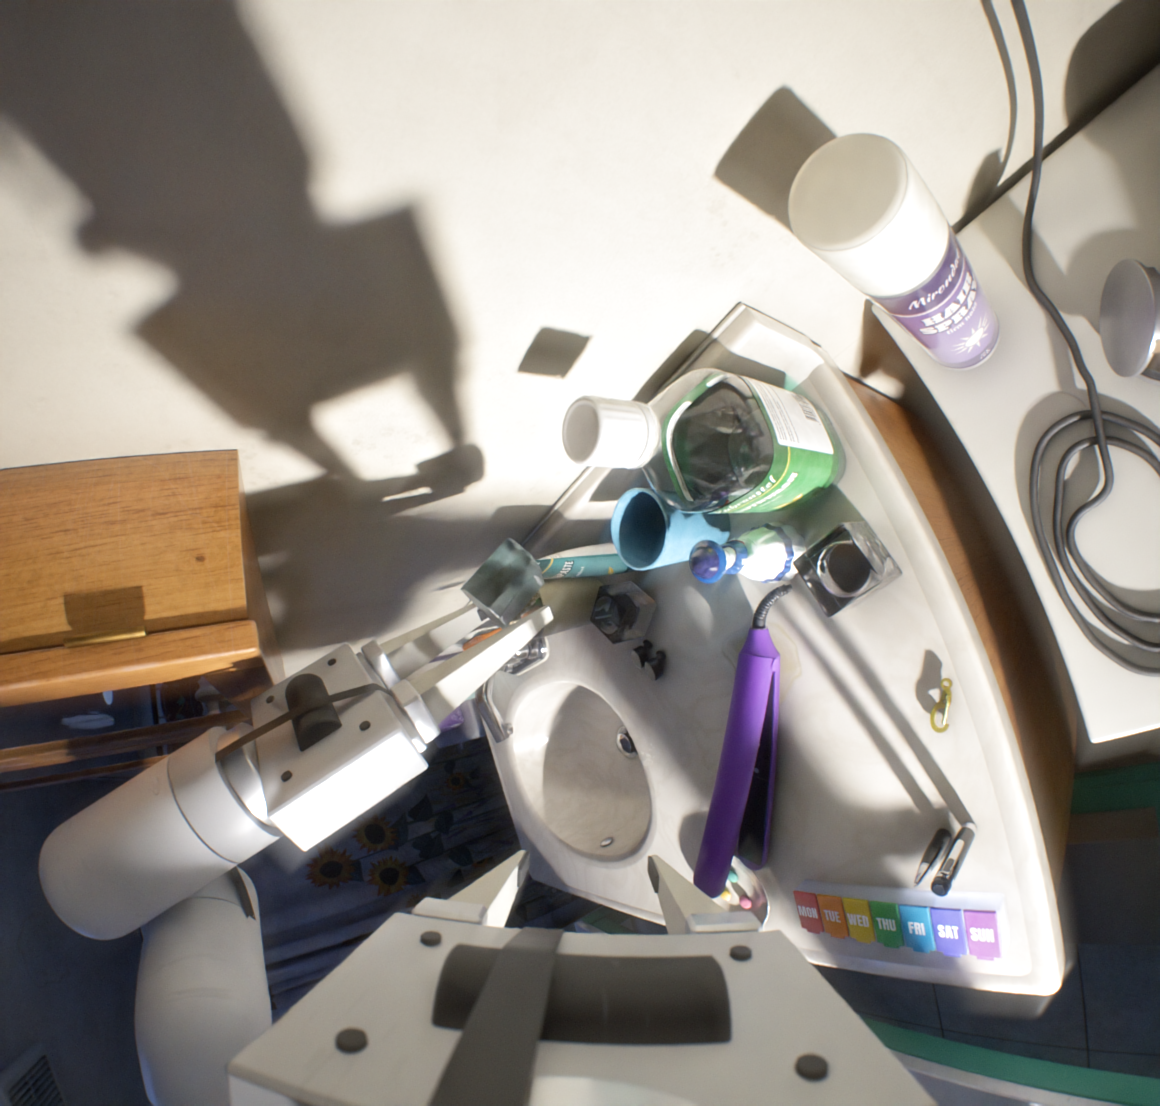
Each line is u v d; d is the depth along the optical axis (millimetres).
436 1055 63
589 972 81
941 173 185
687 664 488
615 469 416
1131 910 360
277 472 297
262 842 209
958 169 181
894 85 135
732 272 248
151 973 157
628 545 426
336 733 224
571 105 138
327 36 91
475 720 1180
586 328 267
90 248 117
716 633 450
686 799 508
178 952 171
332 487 339
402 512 412
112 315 147
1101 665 195
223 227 139
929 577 275
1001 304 214
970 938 227
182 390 202
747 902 426
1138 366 137
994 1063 210
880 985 973
